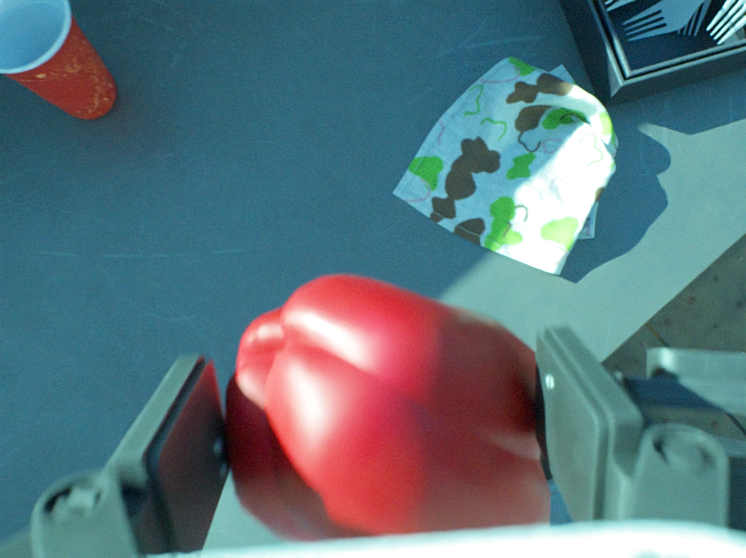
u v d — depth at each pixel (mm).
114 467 96
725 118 501
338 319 120
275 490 122
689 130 499
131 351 470
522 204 475
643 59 500
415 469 112
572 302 477
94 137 497
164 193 490
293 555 68
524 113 490
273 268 480
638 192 491
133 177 491
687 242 485
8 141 496
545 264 472
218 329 473
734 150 496
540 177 475
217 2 515
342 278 134
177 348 471
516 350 139
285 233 485
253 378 127
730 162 495
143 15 513
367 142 497
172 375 122
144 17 513
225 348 471
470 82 505
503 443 130
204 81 504
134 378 467
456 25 513
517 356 137
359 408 110
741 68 505
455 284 479
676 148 497
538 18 514
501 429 128
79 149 495
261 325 133
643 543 65
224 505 453
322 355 118
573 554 64
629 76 460
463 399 120
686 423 1265
